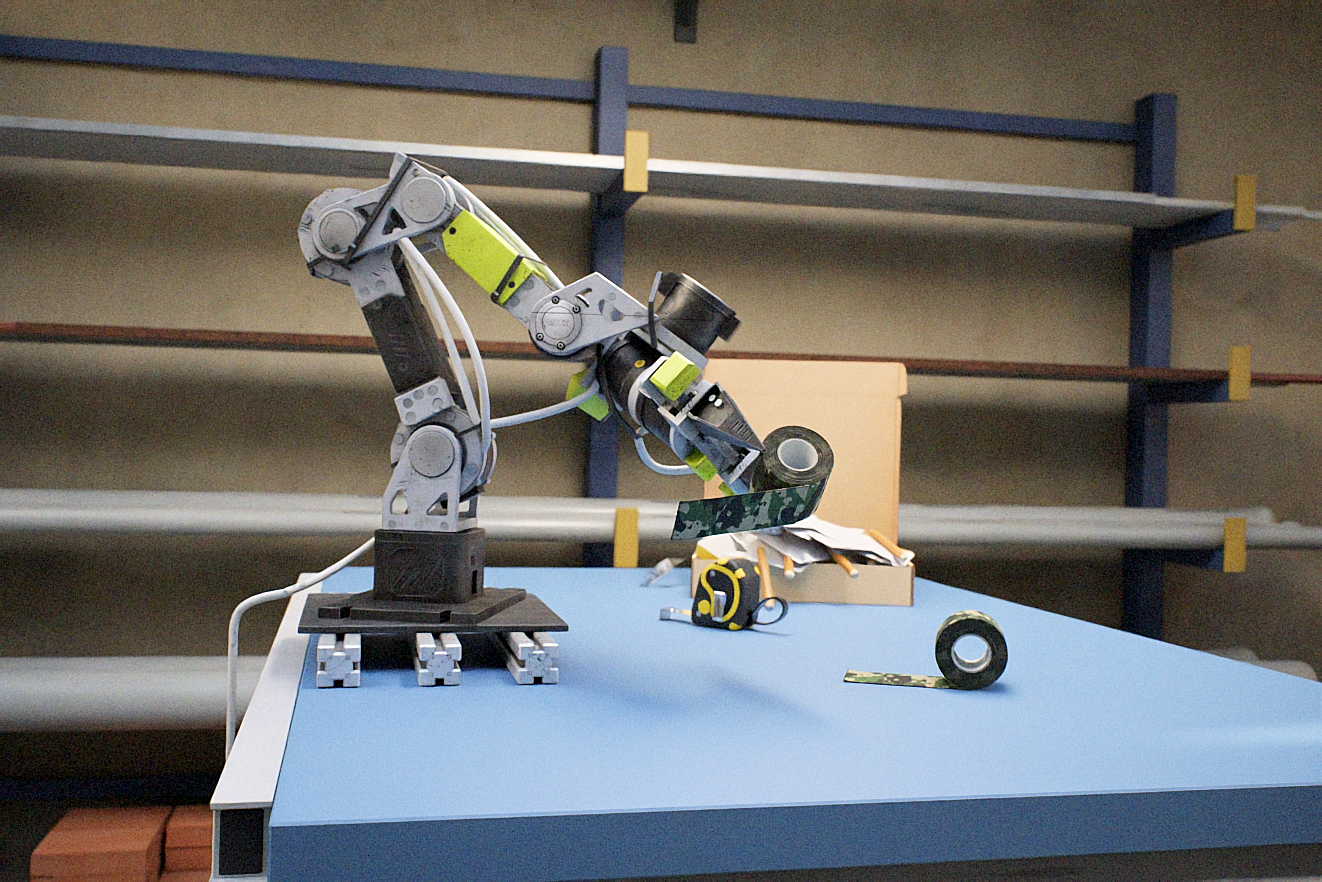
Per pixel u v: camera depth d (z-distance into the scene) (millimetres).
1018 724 861
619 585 1622
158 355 2695
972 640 1234
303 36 2745
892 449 1684
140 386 2689
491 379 2827
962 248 3032
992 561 3053
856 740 802
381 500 2618
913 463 3014
